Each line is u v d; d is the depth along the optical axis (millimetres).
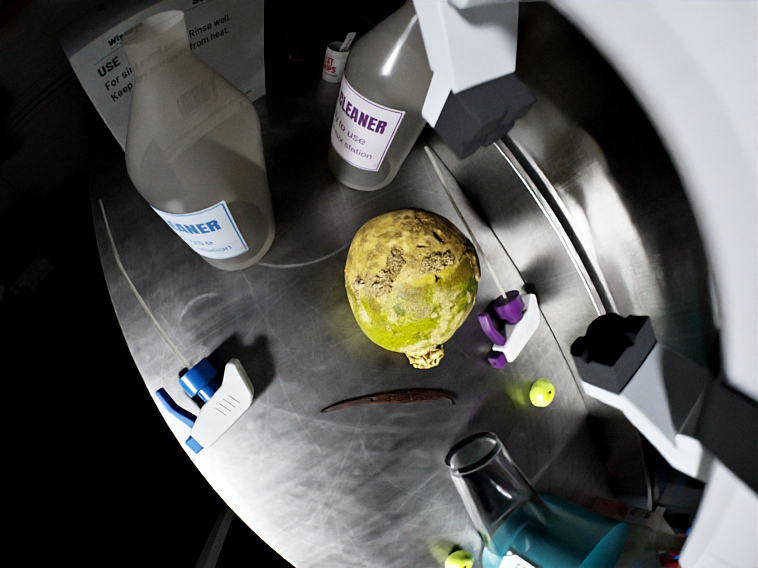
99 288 864
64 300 772
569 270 268
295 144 305
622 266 223
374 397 250
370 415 248
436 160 355
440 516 229
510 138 273
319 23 369
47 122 312
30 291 414
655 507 211
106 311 855
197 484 779
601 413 294
